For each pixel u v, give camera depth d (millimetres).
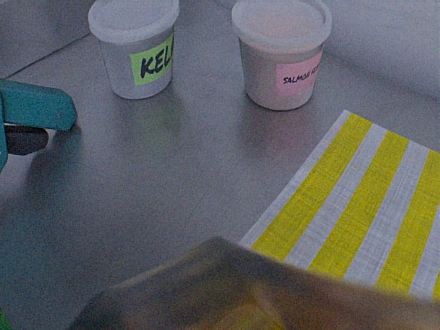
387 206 294
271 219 286
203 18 586
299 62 387
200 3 631
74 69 444
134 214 278
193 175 324
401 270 239
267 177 329
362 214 289
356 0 486
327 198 305
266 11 433
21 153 281
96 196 285
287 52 393
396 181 318
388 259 249
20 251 213
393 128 385
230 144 363
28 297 182
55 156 314
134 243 254
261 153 355
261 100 412
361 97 432
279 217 288
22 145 283
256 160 346
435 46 428
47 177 289
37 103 299
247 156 350
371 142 364
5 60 398
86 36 517
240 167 338
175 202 296
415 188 309
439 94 437
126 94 405
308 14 431
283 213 292
